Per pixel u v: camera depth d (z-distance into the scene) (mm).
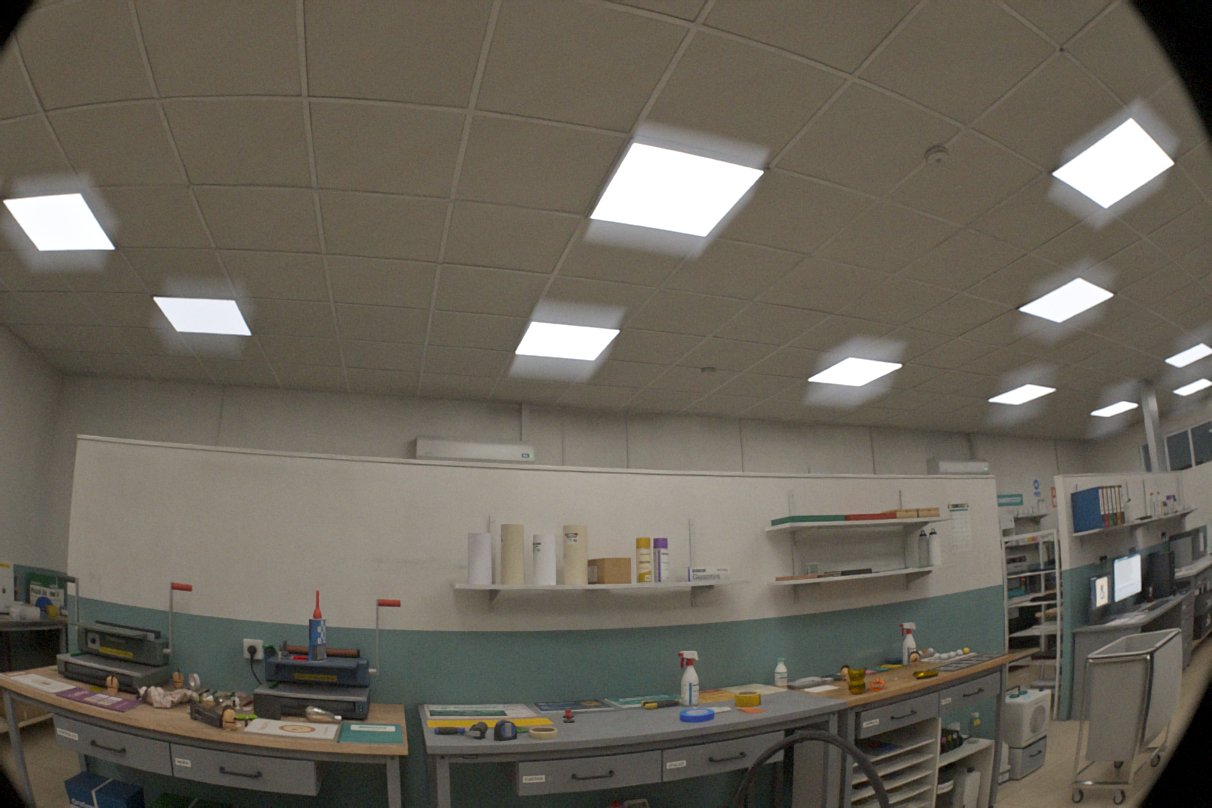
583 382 5206
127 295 3288
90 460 2317
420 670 2532
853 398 5736
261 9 1530
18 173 1932
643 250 3155
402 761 2397
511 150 2369
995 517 3659
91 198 2288
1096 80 1589
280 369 4737
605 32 1781
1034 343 4266
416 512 2708
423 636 2575
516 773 1890
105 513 2286
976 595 3455
